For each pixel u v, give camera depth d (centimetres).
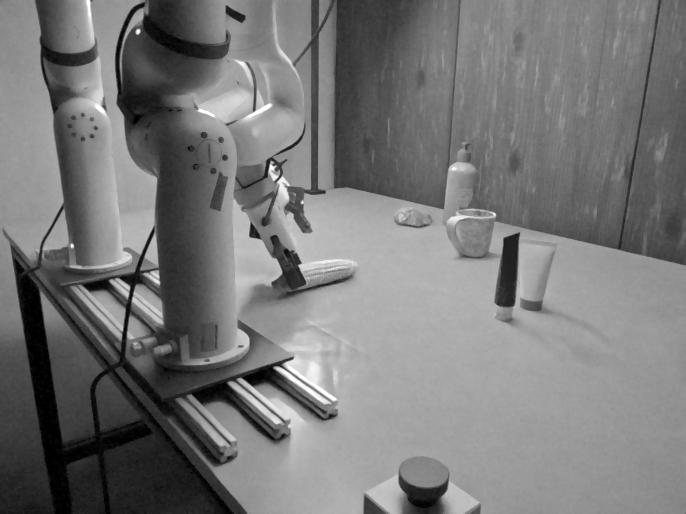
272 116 90.3
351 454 59.1
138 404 77.0
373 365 78.2
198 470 59.1
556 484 55.2
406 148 199.3
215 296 69.8
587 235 150.7
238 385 68.9
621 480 55.9
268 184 97.8
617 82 137.8
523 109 159.7
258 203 98.3
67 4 93.6
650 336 89.6
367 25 204.7
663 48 128.4
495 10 161.5
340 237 145.1
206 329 70.3
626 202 141.1
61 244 133.1
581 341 87.3
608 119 141.0
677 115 128.4
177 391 65.4
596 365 79.7
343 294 105.0
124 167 190.5
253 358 73.7
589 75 143.0
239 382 69.0
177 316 69.7
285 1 212.0
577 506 52.3
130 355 73.8
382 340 86.1
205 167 64.2
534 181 160.7
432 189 192.7
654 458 59.4
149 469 194.8
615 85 138.3
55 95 107.7
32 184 174.6
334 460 58.0
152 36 61.4
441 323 92.9
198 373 69.6
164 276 69.1
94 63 99.3
